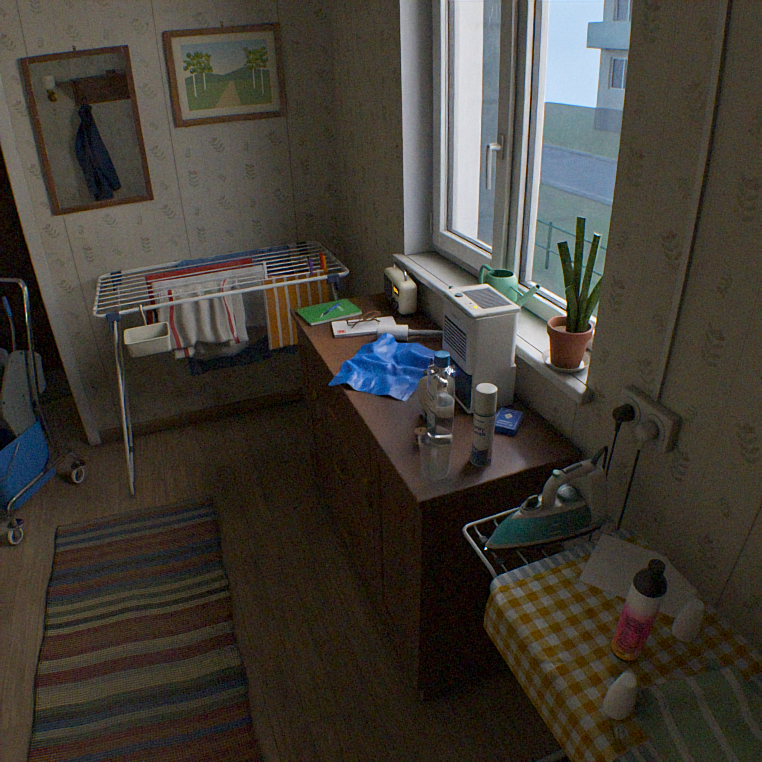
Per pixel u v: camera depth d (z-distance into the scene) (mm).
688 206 963
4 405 2291
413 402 1626
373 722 1683
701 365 1016
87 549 2328
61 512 2538
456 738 1625
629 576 1057
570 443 1415
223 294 2287
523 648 955
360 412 1591
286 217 2813
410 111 1991
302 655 1898
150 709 1715
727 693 797
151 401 3011
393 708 1721
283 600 2104
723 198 889
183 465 2826
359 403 1631
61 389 3506
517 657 976
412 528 1387
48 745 1589
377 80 2119
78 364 2775
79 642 1929
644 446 1209
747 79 785
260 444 2960
